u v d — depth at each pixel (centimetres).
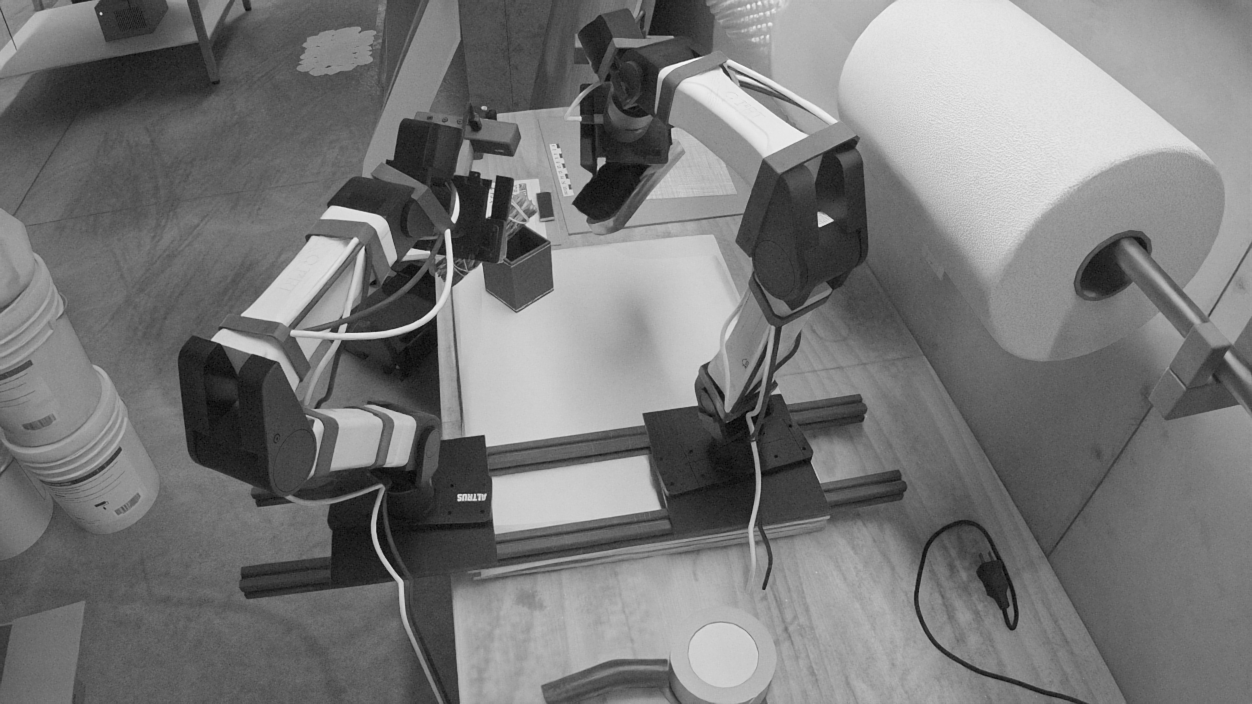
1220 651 71.7
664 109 78.9
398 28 306.4
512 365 120.0
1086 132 52.7
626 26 85.1
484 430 111.0
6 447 182.4
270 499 100.6
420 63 262.6
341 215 71.4
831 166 70.1
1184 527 76.1
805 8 81.0
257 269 276.6
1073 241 54.8
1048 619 93.8
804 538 102.6
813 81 87.3
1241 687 69.0
